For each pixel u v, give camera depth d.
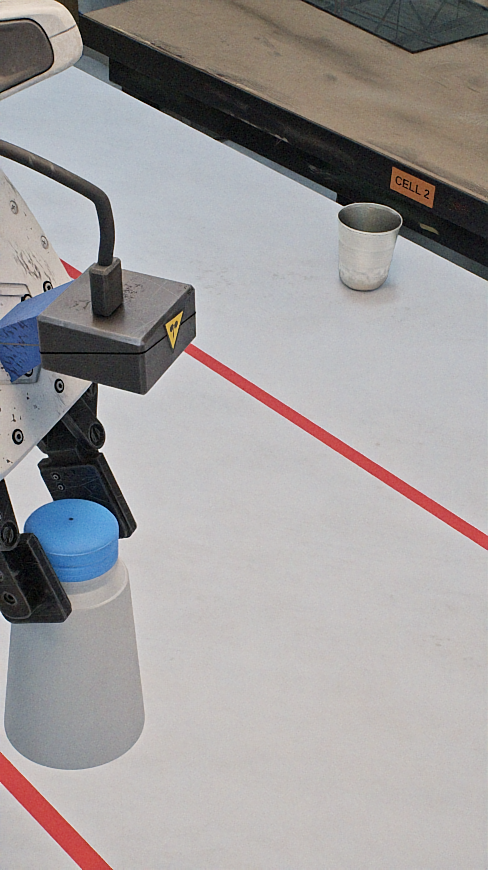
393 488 1.230
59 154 1.714
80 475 0.607
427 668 1.060
